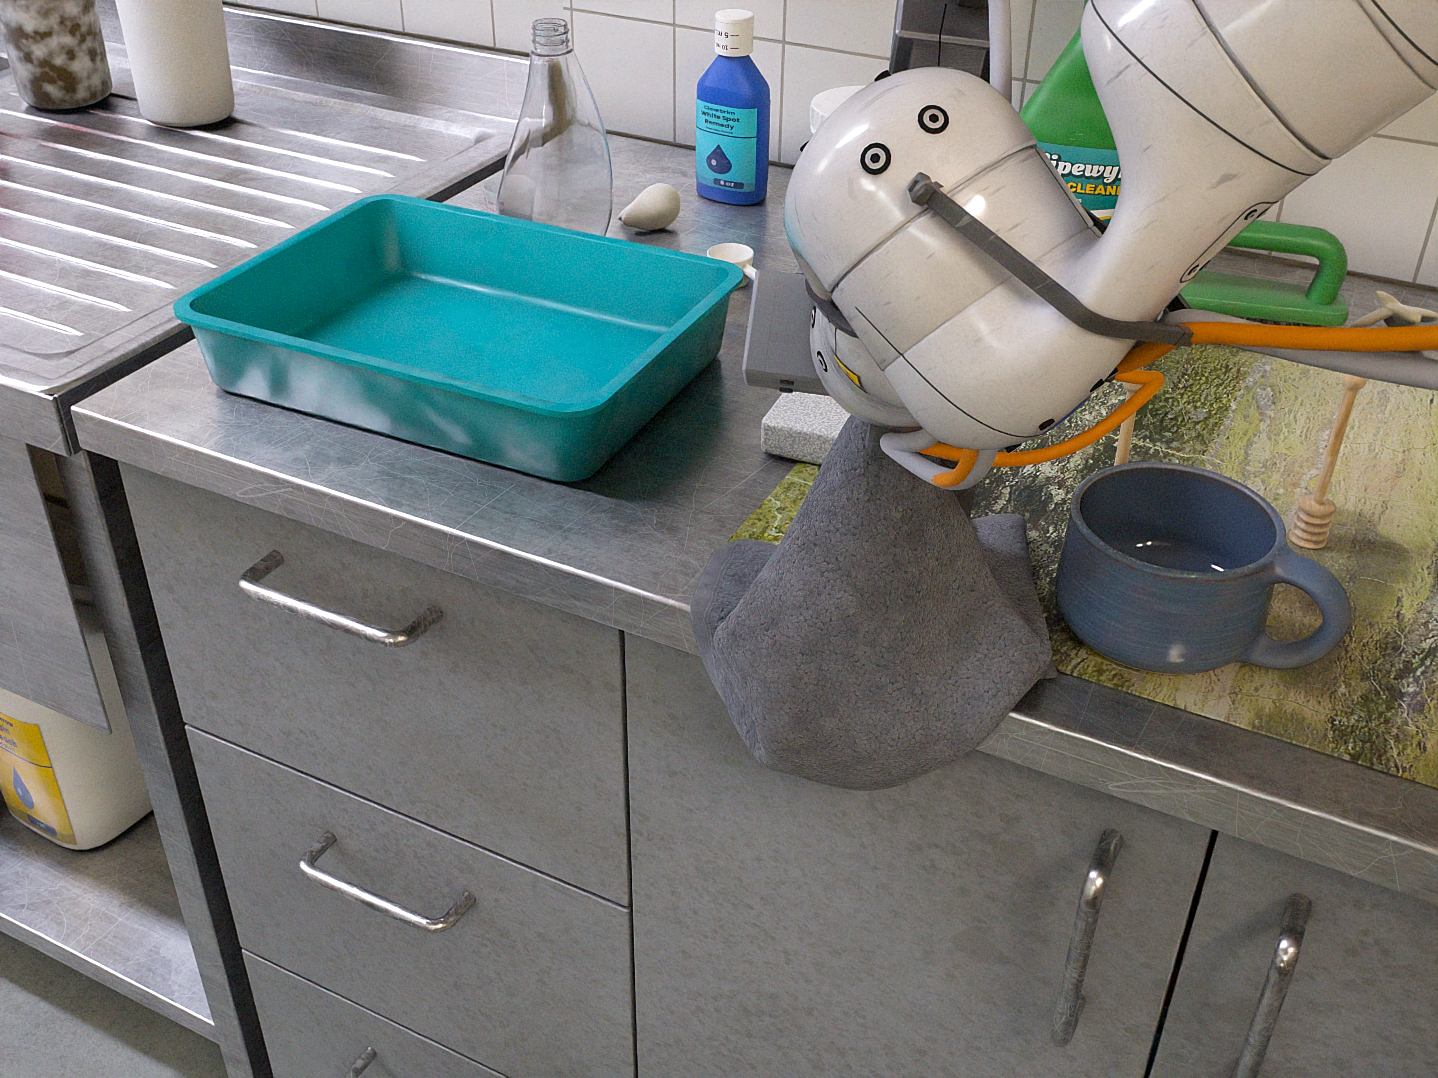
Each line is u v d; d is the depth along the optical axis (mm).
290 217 1242
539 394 970
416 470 897
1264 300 1014
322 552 950
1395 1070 751
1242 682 736
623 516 858
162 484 994
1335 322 1005
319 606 922
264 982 1295
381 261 1118
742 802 882
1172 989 934
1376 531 850
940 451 587
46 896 1524
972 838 808
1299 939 702
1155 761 693
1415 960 711
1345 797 672
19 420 1000
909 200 378
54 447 996
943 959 868
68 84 1439
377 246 1112
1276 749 699
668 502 871
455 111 1454
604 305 1060
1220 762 691
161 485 995
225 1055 1416
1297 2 320
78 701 1169
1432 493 884
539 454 875
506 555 832
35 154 1360
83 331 1062
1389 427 950
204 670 1086
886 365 406
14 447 1030
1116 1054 840
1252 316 1014
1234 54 329
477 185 1289
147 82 1388
